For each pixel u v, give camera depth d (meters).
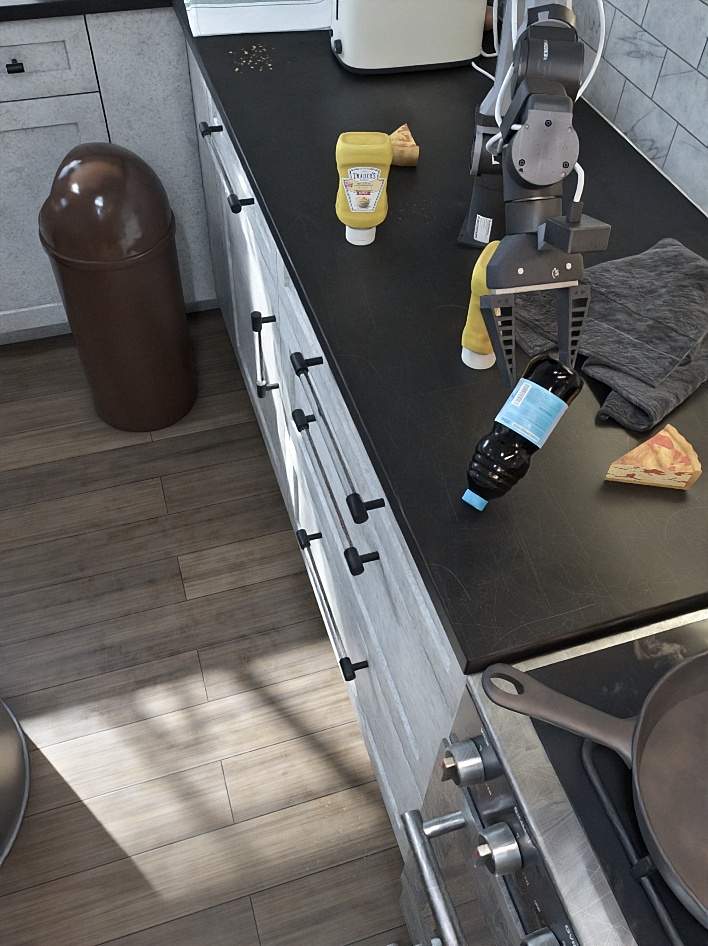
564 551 0.804
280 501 1.999
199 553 1.893
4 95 1.774
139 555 1.884
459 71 1.495
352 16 1.396
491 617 0.753
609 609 0.762
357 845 1.487
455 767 0.735
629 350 0.965
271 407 1.788
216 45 1.538
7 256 2.062
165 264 1.825
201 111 1.810
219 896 1.426
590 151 1.318
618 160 1.302
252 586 1.839
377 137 1.036
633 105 1.313
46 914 1.400
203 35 1.561
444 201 1.209
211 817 1.512
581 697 0.719
